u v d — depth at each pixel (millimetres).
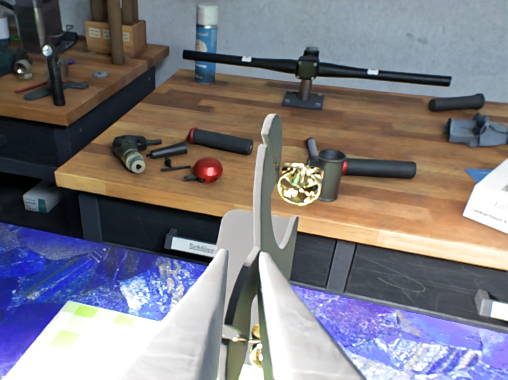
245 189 789
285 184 809
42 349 572
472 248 676
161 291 667
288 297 128
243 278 163
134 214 856
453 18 1381
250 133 997
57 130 1108
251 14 1516
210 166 776
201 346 95
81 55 1455
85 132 1183
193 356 91
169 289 671
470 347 607
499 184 714
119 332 599
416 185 824
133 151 820
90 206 872
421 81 1001
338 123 1063
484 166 897
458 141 984
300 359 93
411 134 1021
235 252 276
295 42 1529
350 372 89
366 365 573
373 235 708
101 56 1457
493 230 712
